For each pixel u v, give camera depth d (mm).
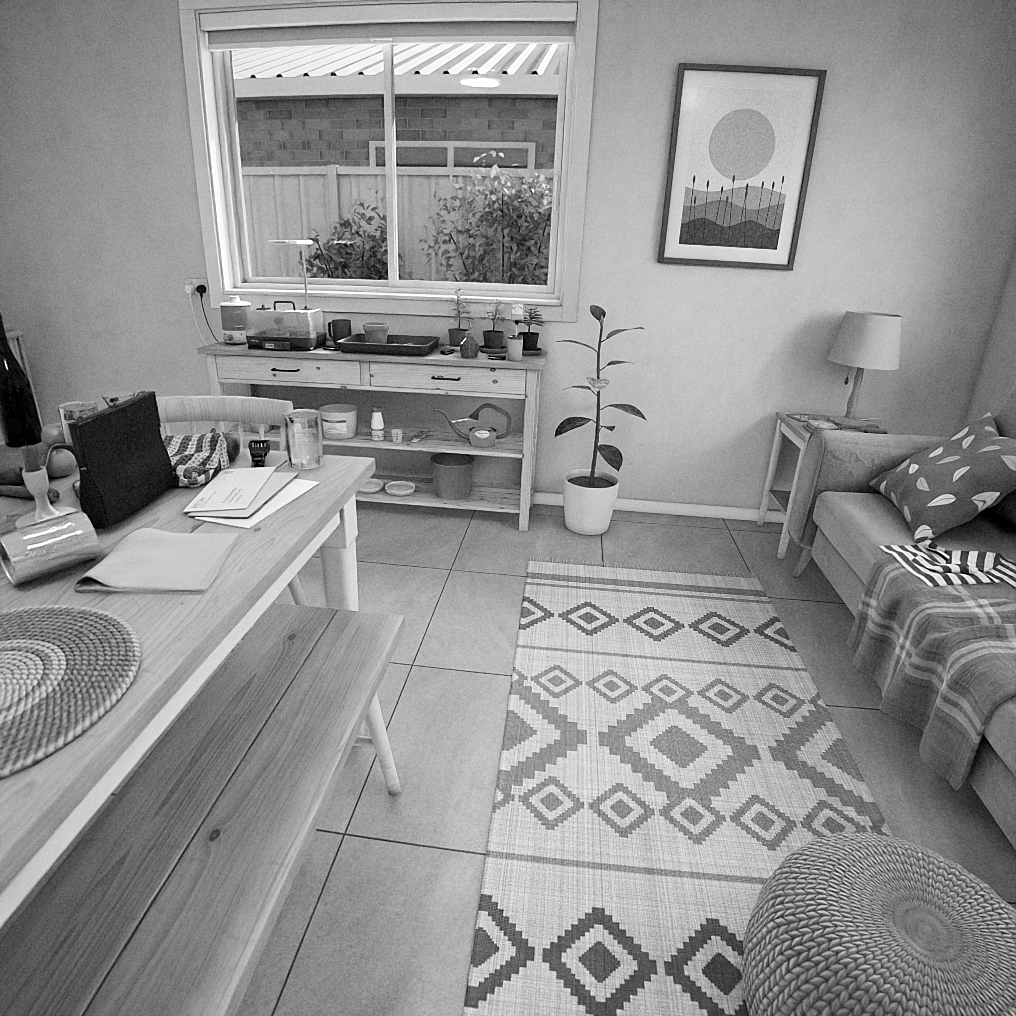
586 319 2676
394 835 1308
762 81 2232
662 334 2660
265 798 860
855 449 2116
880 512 1968
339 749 954
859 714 1697
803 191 2352
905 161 2281
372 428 2695
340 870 1225
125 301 2894
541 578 2352
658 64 2265
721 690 1778
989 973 773
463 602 2187
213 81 2538
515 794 1417
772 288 2530
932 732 1320
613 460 2543
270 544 945
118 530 970
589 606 2180
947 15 2071
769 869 1246
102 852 763
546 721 1644
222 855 773
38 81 2536
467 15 2278
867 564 1749
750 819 1363
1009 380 2347
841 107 2240
